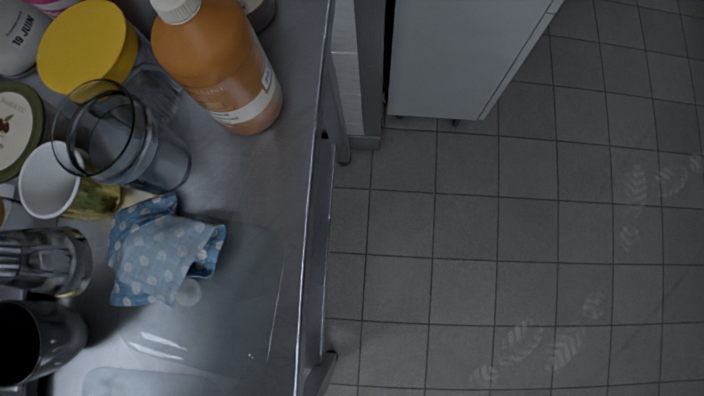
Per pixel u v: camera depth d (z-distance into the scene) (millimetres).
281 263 451
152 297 433
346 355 1289
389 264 1339
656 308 1309
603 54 1473
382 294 1322
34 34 458
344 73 897
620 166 1397
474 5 739
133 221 430
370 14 672
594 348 1288
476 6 742
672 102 1442
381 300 1319
